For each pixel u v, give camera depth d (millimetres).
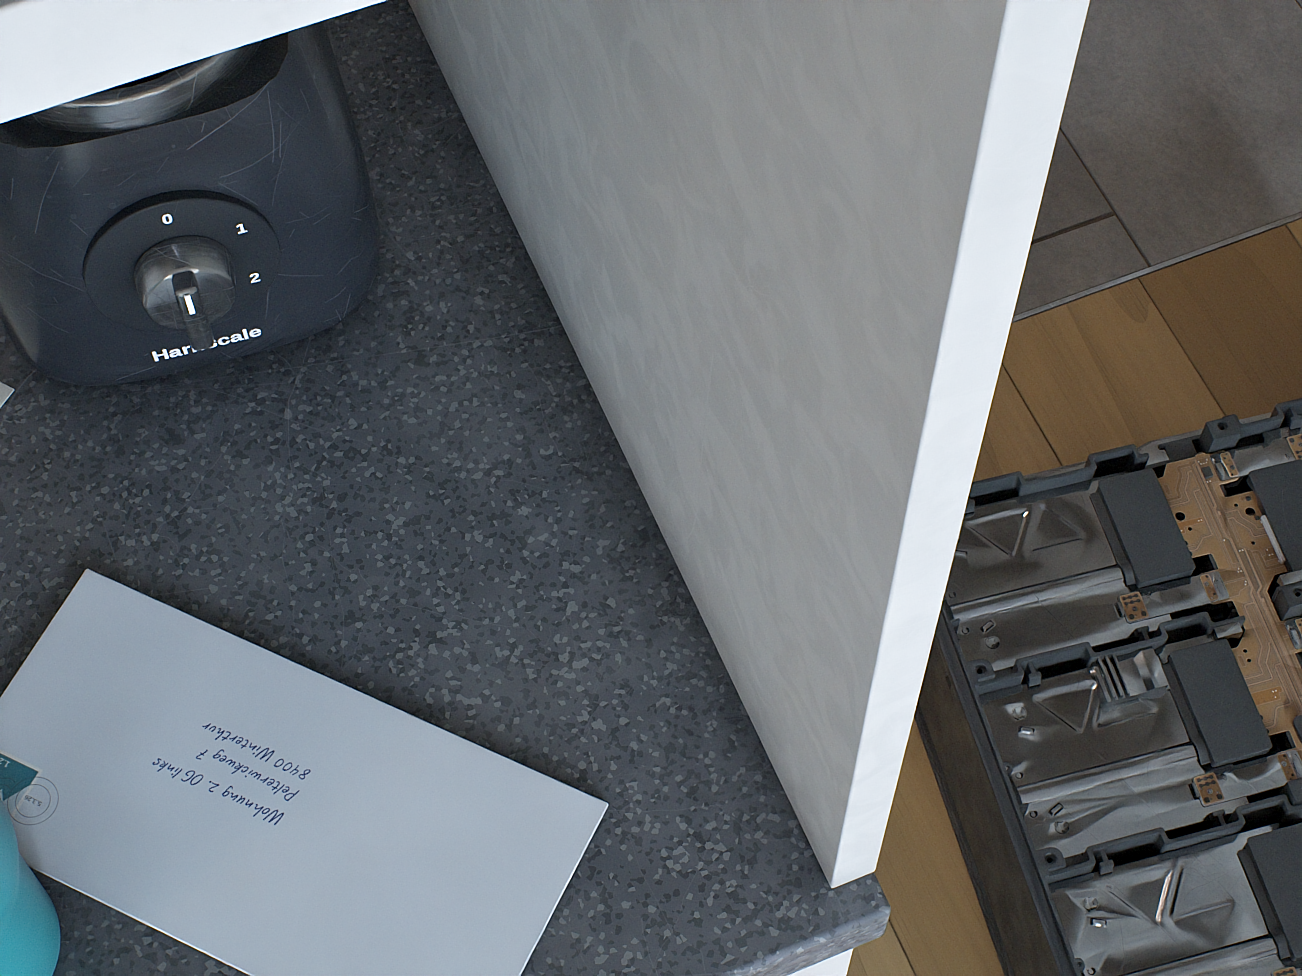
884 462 555
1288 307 2019
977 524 1756
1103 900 1599
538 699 837
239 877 800
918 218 470
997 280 470
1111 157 2104
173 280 818
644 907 796
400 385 906
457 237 943
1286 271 2039
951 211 450
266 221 838
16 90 313
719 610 815
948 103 431
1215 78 2153
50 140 793
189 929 790
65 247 823
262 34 323
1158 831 1609
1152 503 1749
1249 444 1809
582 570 864
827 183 520
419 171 961
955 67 421
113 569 865
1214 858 1614
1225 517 1756
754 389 653
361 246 888
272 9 320
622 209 737
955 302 471
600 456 889
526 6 769
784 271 580
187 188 818
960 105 426
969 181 435
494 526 874
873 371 537
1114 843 1604
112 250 825
